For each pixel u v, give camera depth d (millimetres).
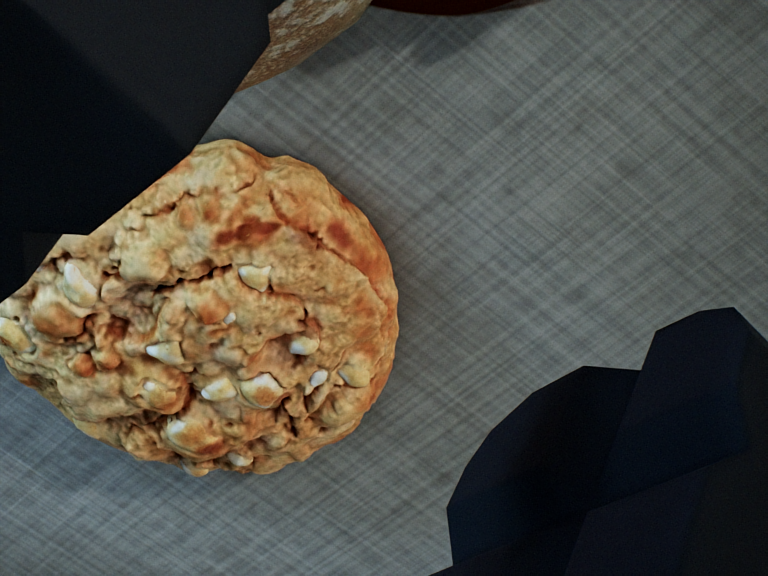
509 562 72
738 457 66
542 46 340
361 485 426
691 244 364
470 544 79
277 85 356
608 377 79
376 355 378
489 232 371
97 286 371
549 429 78
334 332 371
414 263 379
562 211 364
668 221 361
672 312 376
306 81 354
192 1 58
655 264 368
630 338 382
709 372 70
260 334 368
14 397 427
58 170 58
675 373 72
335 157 365
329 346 372
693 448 69
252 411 384
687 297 373
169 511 444
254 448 396
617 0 330
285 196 358
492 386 398
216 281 363
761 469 66
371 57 348
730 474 65
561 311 381
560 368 391
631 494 71
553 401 80
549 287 377
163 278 365
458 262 377
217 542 448
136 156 57
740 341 70
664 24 332
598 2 331
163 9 57
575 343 386
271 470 402
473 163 360
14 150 59
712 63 335
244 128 364
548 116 350
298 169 361
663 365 74
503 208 366
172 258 361
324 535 440
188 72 57
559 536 72
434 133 357
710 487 64
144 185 57
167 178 358
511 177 361
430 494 424
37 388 405
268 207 356
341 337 371
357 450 419
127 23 56
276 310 365
